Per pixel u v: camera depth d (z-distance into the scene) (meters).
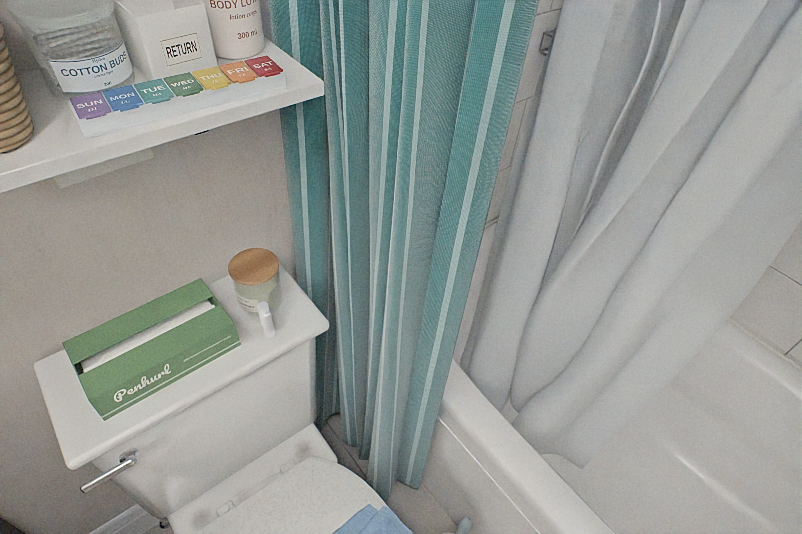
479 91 0.526
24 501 0.997
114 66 0.533
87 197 0.710
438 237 0.673
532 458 1.012
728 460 1.346
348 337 1.037
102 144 0.485
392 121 0.600
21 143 0.471
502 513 1.096
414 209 0.616
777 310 1.191
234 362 0.822
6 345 0.770
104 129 0.494
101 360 0.765
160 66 0.557
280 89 0.579
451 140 0.582
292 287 0.941
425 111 0.525
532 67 1.170
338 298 0.969
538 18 1.078
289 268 1.073
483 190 0.629
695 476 1.405
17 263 0.705
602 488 1.374
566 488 0.975
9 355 0.783
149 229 0.804
